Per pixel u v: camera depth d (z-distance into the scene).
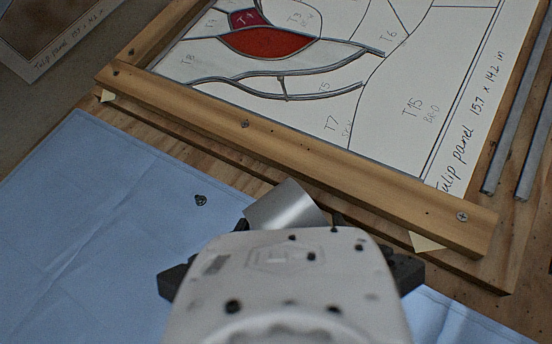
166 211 0.325
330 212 0.295
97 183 0.355
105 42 0.429
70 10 0.374
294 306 0.095
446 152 0.290
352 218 0.276
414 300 0.254
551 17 0.339
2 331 0.291
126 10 0.437
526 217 0.254
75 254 0.317
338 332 0.091
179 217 0.320
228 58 0.387
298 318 0.091
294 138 0.300
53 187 0.361
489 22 0.357
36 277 0.312
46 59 0.373
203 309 0.115
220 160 0.346
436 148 0.294
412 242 0.257
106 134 0.388
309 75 0.360
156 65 0.400
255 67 0.373
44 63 0.373
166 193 0.335
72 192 0.354
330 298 0.115
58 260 0.317
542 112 0.288
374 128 0.314
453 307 0.248
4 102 0.358
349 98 0.336
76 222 0.335
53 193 0.357
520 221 0.253
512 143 0.285
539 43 0.326
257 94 0.354
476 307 0.246
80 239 0.324
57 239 0.328
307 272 0.133
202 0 0.434
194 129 0.341
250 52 0.386
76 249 0.320
